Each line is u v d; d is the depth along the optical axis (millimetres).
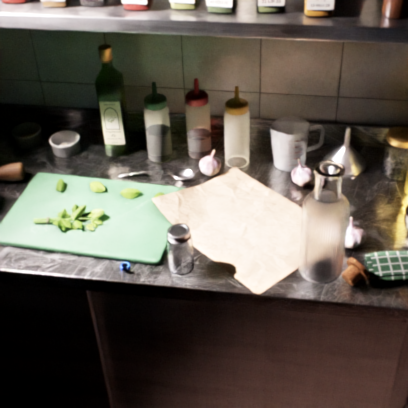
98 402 1720
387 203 1569
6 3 1423
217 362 1575
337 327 1435
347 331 1437
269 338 1492
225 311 1460
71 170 1714
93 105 1845
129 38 1701
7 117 1894
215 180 1659
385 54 1617
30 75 1817
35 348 1619
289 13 1337
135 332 1555
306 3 1308
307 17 1318
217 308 1458
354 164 1656
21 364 1670
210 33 1332
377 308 1316
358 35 1286
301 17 1319
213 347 1543
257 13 1341
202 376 1618
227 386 1626
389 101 1693
